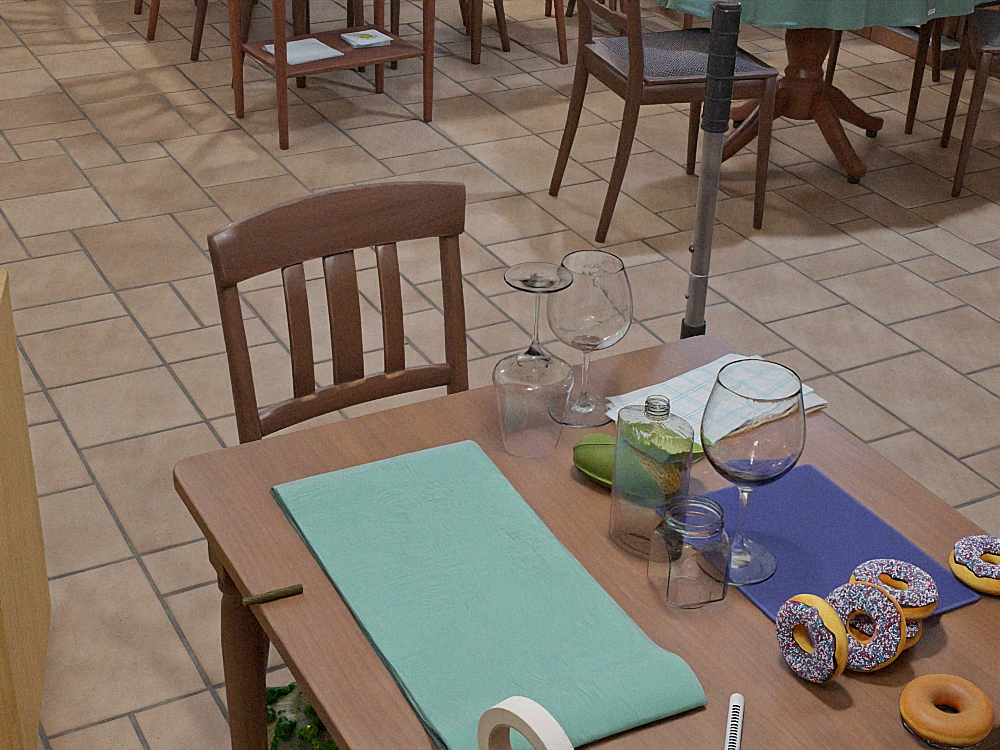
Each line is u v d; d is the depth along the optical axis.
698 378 2.057
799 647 1.539
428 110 5.033
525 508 1.781
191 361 3.605
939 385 3.623
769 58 5.777
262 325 3.774
